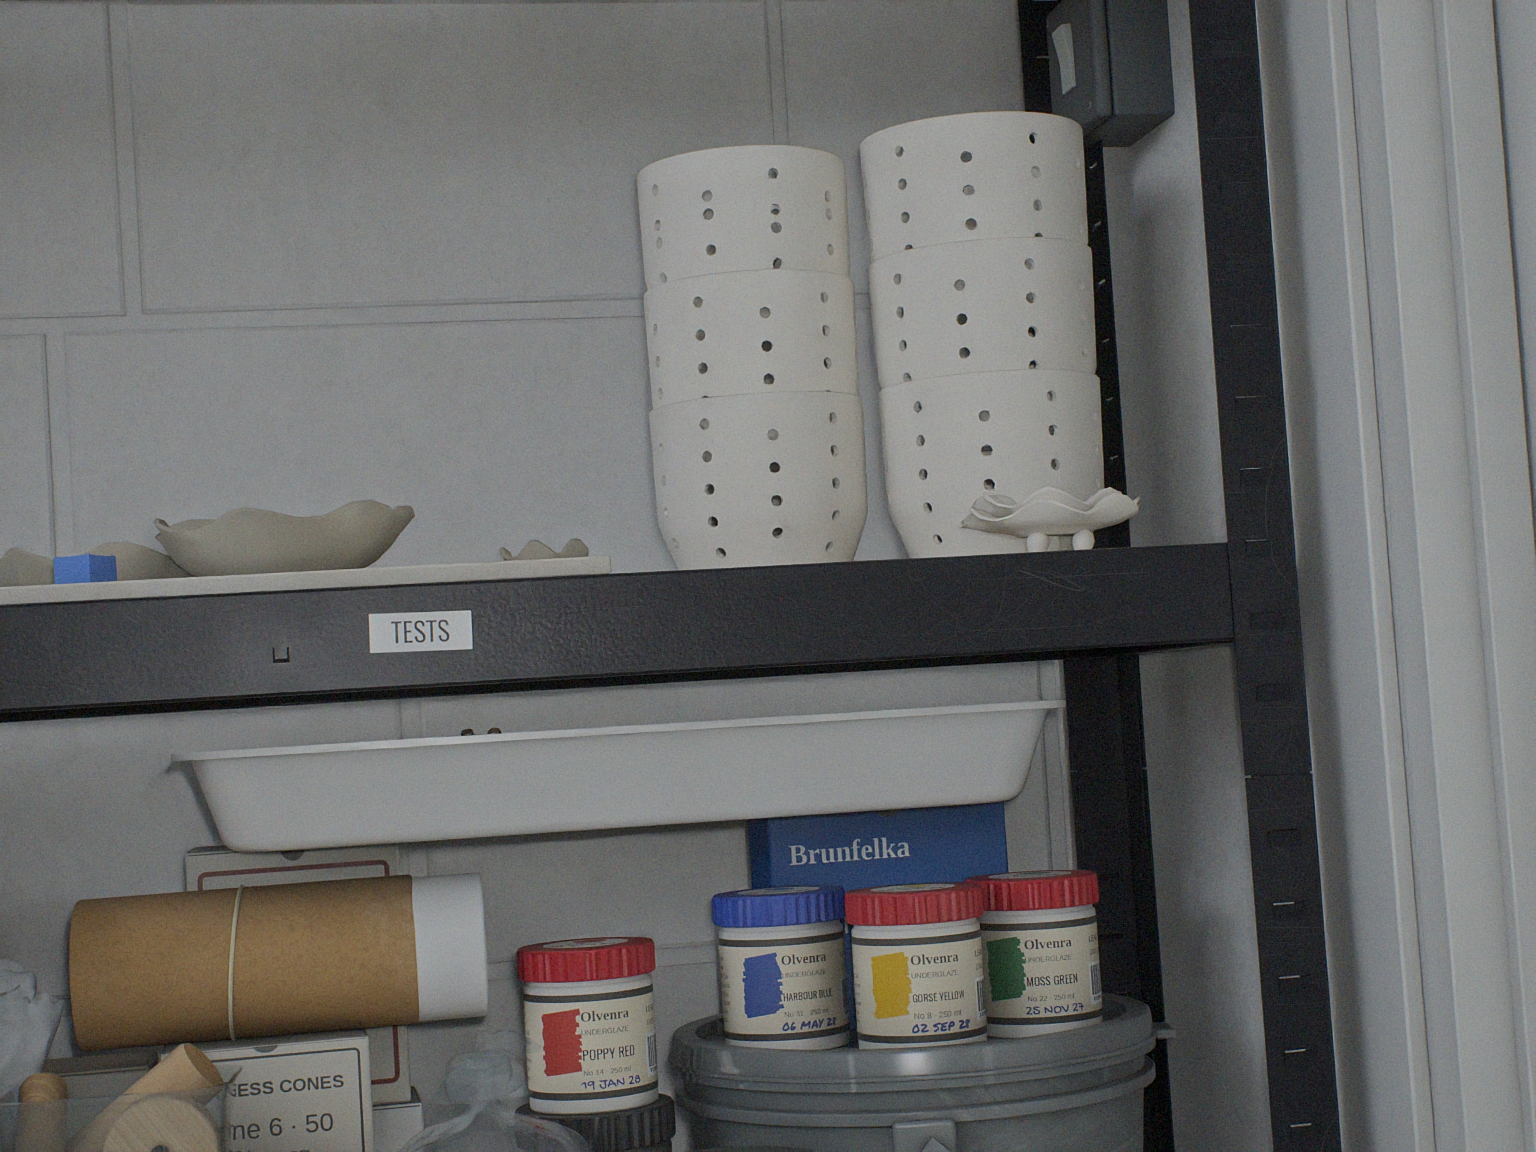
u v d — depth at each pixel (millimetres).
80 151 1650
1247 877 1464
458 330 1688
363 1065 1336
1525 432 1238
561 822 1352
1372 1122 1299
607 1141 1336
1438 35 1252
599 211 1711
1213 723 1506
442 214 1691
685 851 1692
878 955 1351
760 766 1364
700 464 1403
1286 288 1353
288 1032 1351
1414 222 1247
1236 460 1299
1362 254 1276
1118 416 1567
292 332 1668
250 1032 1343
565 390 1699
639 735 1347
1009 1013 1392
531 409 1694
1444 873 1227
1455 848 1228
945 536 1405
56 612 1186
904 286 1414
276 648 1202
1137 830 1567
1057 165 1413
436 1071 1651
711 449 1400
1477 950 1227
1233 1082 1505
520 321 1697
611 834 1683
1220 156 1309
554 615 1229
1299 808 1292
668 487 1423
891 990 1346
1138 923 1579
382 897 1350
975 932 1363
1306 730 1295
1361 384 1271
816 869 1477
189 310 1657
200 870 1406
